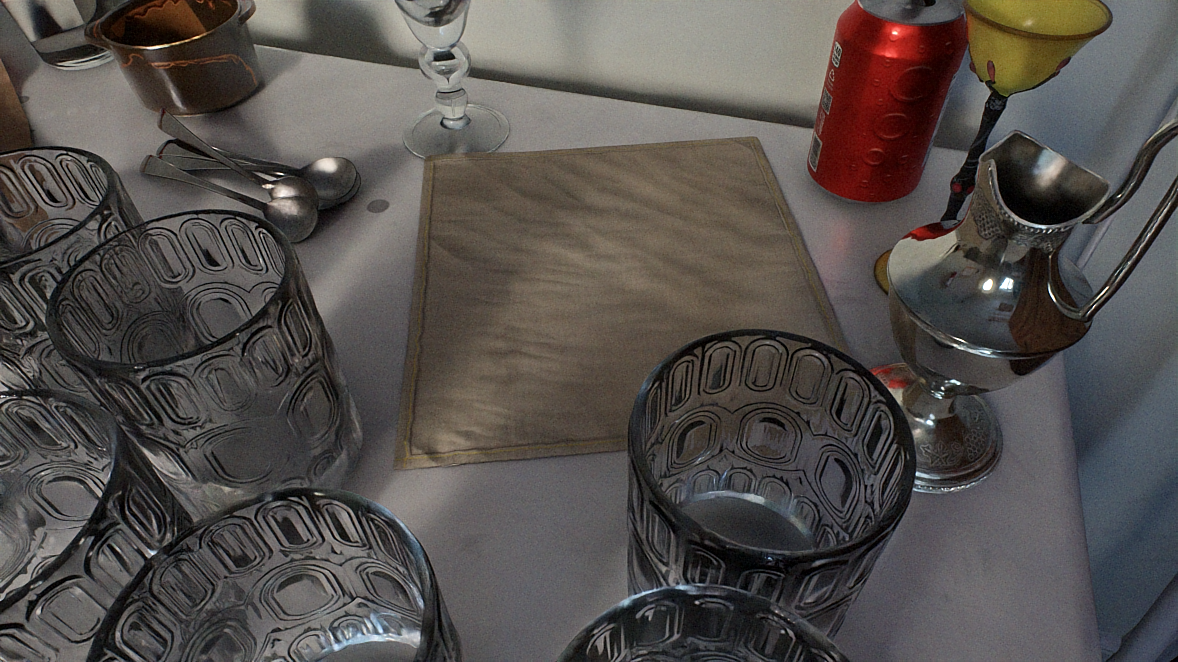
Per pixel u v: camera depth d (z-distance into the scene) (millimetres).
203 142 466
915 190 460
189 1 550
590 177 473
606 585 295
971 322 260
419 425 346
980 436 327
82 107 541
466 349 377
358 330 389
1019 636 279
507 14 639
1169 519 823
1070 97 551
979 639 279
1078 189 253
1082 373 721
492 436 342
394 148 500
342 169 453
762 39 588
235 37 515
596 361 370
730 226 438
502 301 400
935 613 286
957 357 268
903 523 311
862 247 426
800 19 569
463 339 382
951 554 301
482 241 433
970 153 349
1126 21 507
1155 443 754
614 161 484
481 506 319
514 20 640
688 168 477
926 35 373
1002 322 257
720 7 580
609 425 345
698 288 404
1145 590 920
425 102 538
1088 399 740
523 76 676
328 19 697
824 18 563
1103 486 818
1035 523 310
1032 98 559
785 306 393
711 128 510
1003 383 276
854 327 385
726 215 445
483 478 328
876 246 426
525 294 403
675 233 435
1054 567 297
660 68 631
